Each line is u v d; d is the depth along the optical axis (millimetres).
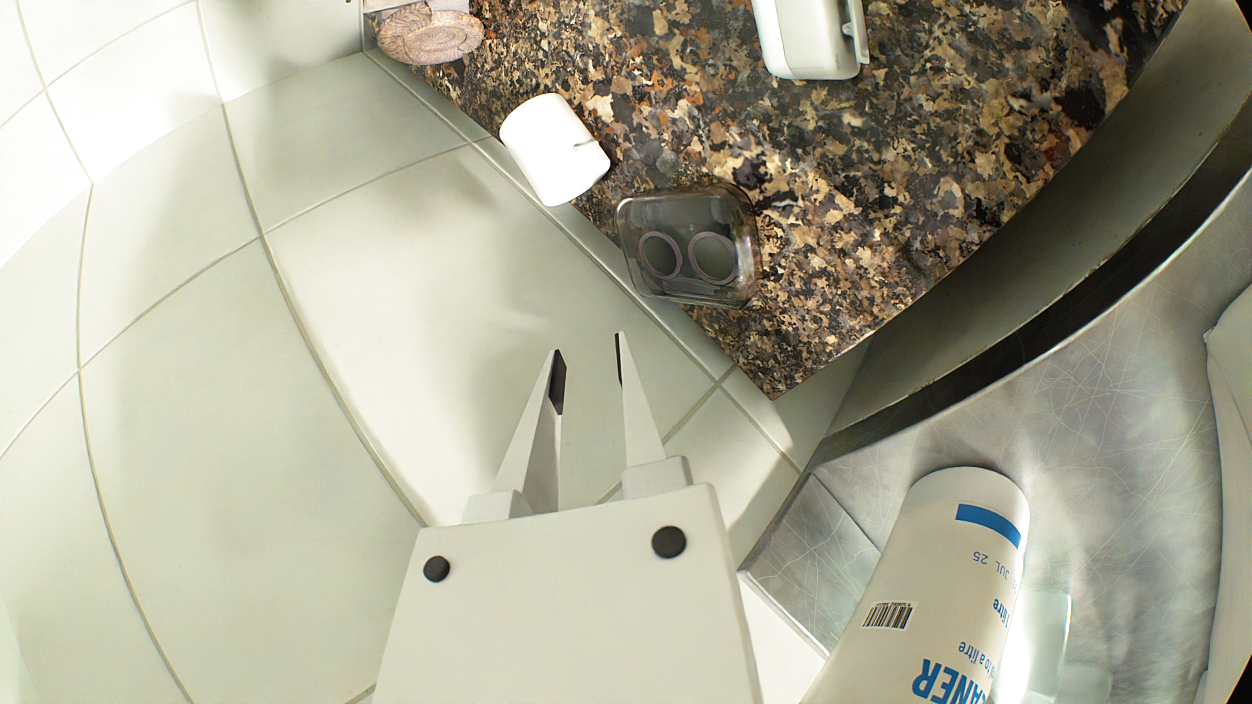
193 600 119
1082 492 93
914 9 81
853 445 219
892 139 118
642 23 164
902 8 84
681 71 168
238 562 141
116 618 85
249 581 139
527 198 316
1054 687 101
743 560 215
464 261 270
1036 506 119
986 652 77
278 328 210
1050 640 111
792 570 208
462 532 79
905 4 82
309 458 182
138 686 70
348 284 238
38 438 97
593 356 259
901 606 116
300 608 143
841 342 186
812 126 141
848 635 130
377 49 404
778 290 200
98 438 129
